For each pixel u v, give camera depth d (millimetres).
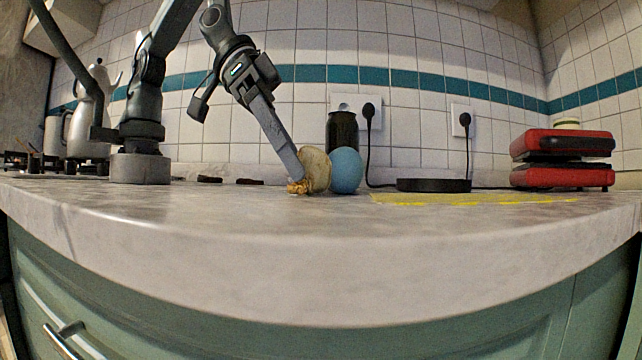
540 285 81
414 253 84
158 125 419
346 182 346
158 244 86
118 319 135
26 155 274
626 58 219
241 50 294
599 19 310
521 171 447
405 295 84
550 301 119
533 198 218
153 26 387
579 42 443
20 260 135
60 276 131
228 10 368
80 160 498
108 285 128
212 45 308
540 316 120
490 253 83
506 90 687
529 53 687
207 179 581
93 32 715
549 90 661
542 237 82
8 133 433
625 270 112
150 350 130
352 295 84
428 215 140
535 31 698
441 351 122
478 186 672
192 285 86
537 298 120
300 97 704
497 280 82
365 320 84
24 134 563
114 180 351
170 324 126
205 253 86
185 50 718
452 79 693
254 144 704
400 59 699
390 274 84
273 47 709
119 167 351
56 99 741
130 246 87
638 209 76
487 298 82
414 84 696
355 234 92
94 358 129
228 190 357
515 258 82
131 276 86
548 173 361
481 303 82
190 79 713
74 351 90
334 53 704
